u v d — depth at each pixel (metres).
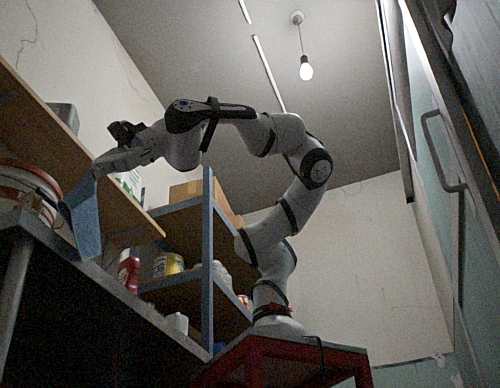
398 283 3.184
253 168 3.531
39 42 1.920
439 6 0.702
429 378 2.820
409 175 2.900
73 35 2.182
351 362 1.223
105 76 2.384
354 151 3.435
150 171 2.631
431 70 1.170
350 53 2.763
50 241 0.967
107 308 1.196
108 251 2.055
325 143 3.355
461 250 1.427
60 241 0.996
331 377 1.329
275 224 1.452
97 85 2.288
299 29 2.500
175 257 2.224
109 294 1.136
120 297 1.164
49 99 1.898
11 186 1.172
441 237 1.852
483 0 0.786
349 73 2.878
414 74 1.543
